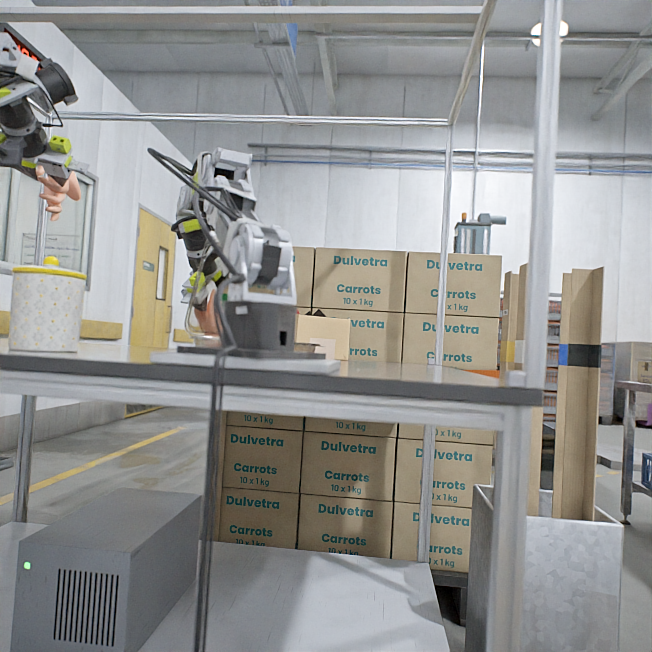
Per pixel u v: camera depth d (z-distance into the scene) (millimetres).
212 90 9313
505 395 620
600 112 8426
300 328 1336
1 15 1233
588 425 1201
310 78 9165
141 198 5448
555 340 4424
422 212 8901
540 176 626
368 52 8415
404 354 1739
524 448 625
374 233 8959
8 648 1017
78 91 4235
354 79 9095
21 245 5036
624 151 8650
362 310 1766
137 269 5441
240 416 1778
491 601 641
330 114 9108
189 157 9301
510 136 8822
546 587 1117
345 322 1407
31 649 985
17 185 3623
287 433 1762
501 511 625
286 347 762
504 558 622
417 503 1723
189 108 9337
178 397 668
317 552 1584
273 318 729
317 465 1749
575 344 1218
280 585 1352
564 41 7588
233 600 1259
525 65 8512
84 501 2660
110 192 4822
